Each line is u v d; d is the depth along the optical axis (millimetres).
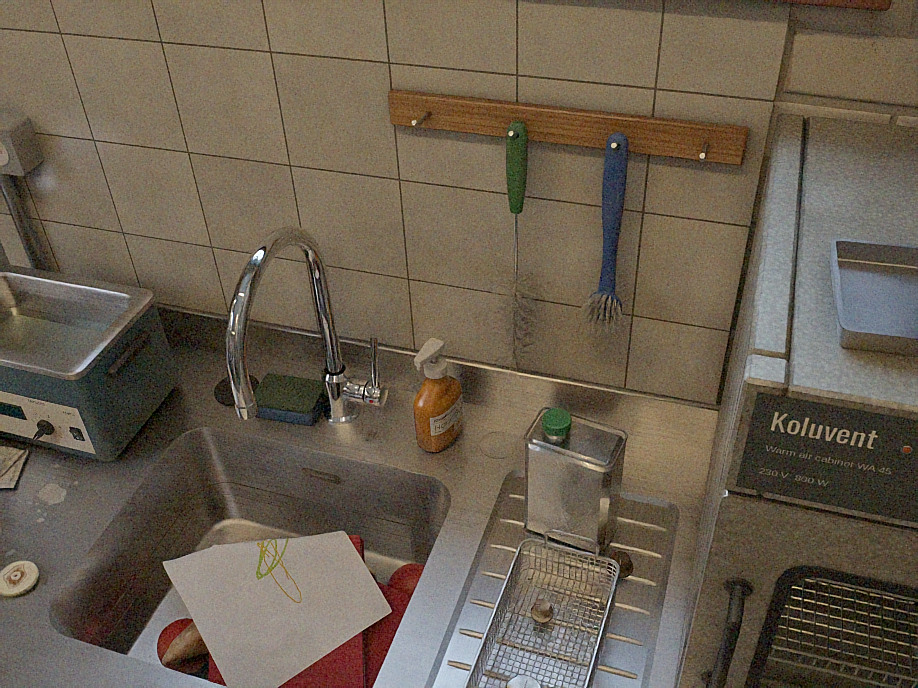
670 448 1235
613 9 912
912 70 866
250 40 1065
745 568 714
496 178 1078
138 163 1240
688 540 1115
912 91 878
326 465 1268
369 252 1210
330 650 1101
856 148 837
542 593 1069
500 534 1138
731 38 893
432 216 1142
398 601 1148
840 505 641
